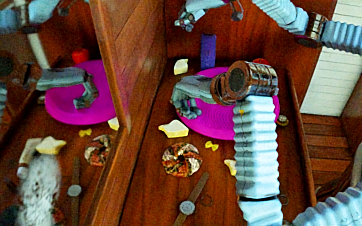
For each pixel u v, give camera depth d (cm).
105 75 48.5
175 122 84.8
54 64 31.9
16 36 24.3
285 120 85.9
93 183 46.6
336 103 198.1
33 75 27.9
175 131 82.4
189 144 81.8
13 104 25.0
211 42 96.2
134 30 66.4
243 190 43.2
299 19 74.1
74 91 37.7
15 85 25.1
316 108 204.8
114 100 54.3
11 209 25.2
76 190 40.2
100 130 48.4
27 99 27.3
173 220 66.1
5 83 23.6
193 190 71.5
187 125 84.7
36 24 27.3
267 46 103.5
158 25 92.2
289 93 96.8
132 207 68.6
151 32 83.5
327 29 73.9
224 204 68.8
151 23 82.3
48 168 32.2
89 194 45.1
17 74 25.2
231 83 46.4
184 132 83.6
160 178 74.6
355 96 182.0
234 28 100.3
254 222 41.8
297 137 83.5
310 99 199.5
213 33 103.1
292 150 80.1
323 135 194.7
